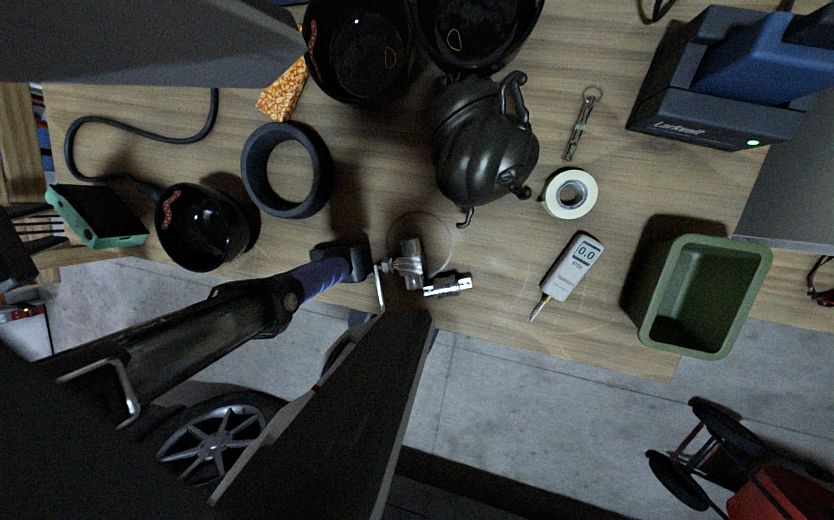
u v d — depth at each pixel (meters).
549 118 0.284
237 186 0.375
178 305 1.647
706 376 1.133
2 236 0.280
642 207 0.283
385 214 0.341
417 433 1.483
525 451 1.372
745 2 0.237
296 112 0.337
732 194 0.266
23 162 0.737
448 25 0.272
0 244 0.279
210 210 0.373
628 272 0.298
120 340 0.116
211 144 0.370
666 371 0.311
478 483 1.468
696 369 1.135
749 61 0.177
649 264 0.274
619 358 0.318
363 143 0.328
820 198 0.232
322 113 0.331
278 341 1.548
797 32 0.160
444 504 1.193
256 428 1.500
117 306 1.755
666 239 0.285
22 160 0.735
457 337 1.322
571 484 1.357
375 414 0.054
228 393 1.589
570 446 1.318
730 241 0.228
